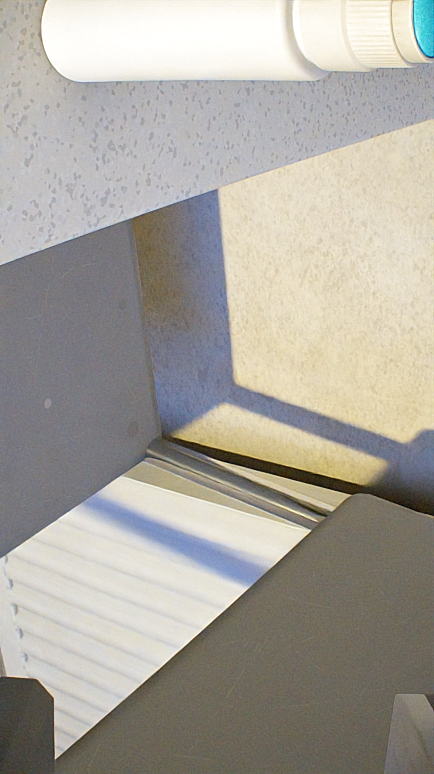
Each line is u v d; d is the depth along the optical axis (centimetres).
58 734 118.3
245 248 89.4
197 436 100.7
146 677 102.8
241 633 57.3
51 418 69.6
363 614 58.6
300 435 93.0
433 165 76.2
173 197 34.4
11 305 64.9
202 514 90.2
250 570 88.5
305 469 94.0
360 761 48.9
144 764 48.8
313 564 62.7
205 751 49.6
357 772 48.3
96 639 105.6
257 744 50.0
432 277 79.6
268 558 86.6
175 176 34.3
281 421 93.8
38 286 66.5
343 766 48.6
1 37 27.2
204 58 25.6
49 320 67.9
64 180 30.3
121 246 72.3
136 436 77.2
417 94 47.3
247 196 87.4
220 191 88.9
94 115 30.7
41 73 28.7
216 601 92.4
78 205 30.9
